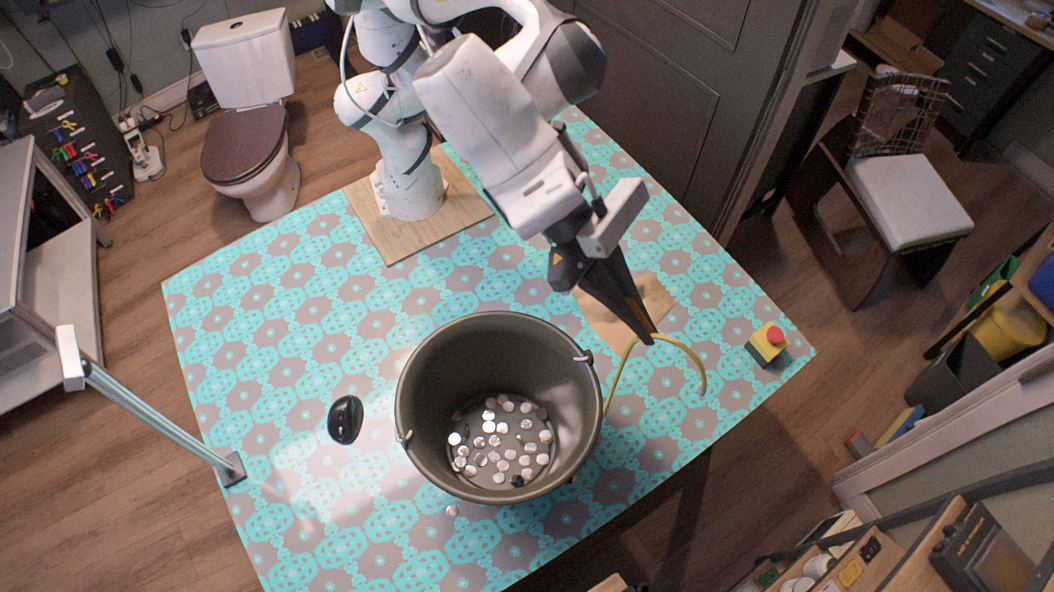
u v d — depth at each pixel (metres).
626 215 0.485
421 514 0.948
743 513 1.635
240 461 0.966
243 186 1.845
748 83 1.224
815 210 2.204
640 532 1.607
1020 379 0.857
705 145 1.478
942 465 1.172
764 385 1.103
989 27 2.191
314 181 2.356
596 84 0.528
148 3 2.162
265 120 1.953
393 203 1.261
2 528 1.430
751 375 1.116
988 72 2.305
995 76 2.280
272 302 1.177
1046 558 0.422
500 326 0.915
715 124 1.400
